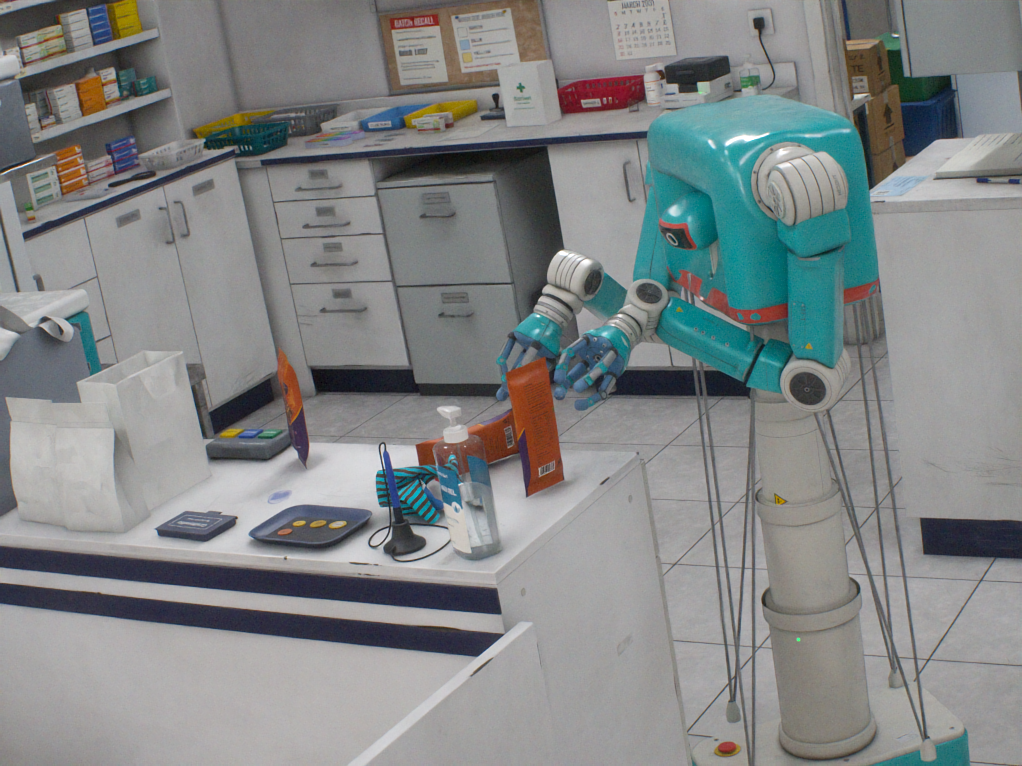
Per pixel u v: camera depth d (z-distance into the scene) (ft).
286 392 9.784
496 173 19.831
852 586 10.353
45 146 20.570
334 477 9.712
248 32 23.102
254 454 10.189
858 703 10.362
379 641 8.575
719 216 9.092
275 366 21.915
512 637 8.057
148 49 21.278
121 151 20.914
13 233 13.730
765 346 9.318
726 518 16.200
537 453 8.871
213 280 20.934
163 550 9.125
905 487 14.602
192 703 9.418
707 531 15.993
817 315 8.961
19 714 10.213
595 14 20.613
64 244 18.874
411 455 9.844
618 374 9.244
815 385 9.138
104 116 20.364
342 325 21.442
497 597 8.132
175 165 20.544
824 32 19.314
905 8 13.382
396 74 22.162
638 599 9.292
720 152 8.986
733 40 19.891
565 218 19.460
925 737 10.167
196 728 9.471
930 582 14.197
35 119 19.596
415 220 20.460
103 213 19.373
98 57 21.289
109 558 9.330
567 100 20.305
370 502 9.250
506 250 20.023
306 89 22.950
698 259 9.970
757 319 9.181
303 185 21.041
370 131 21.601
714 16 19.905
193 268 20.635
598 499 8.926
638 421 19.129
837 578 10.150
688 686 13.267
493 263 20.136
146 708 9.620
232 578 8.923
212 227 20.912
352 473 9.725
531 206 20.463
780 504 10.048
